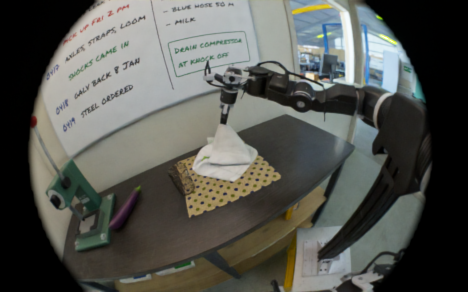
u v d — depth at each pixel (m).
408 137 0.103
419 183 0.079
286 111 0.901
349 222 0.319
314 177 0.442
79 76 0.310
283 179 0.469
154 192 0.523
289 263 0.765
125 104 0.478
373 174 1.246
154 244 0.338
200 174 0.558
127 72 0.423
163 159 0.684
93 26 0.233
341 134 1.519
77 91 0.332
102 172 0.546
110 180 0.585
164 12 0.358
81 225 0.329
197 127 0.692
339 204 1.140
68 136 0.376
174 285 0.477
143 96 0.502
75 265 0.204
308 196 0.789
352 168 1.441
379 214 0.205
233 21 0.491
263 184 0.469
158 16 0.358
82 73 0.313
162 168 0.648
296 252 0.576
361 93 0.231
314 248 0.554
